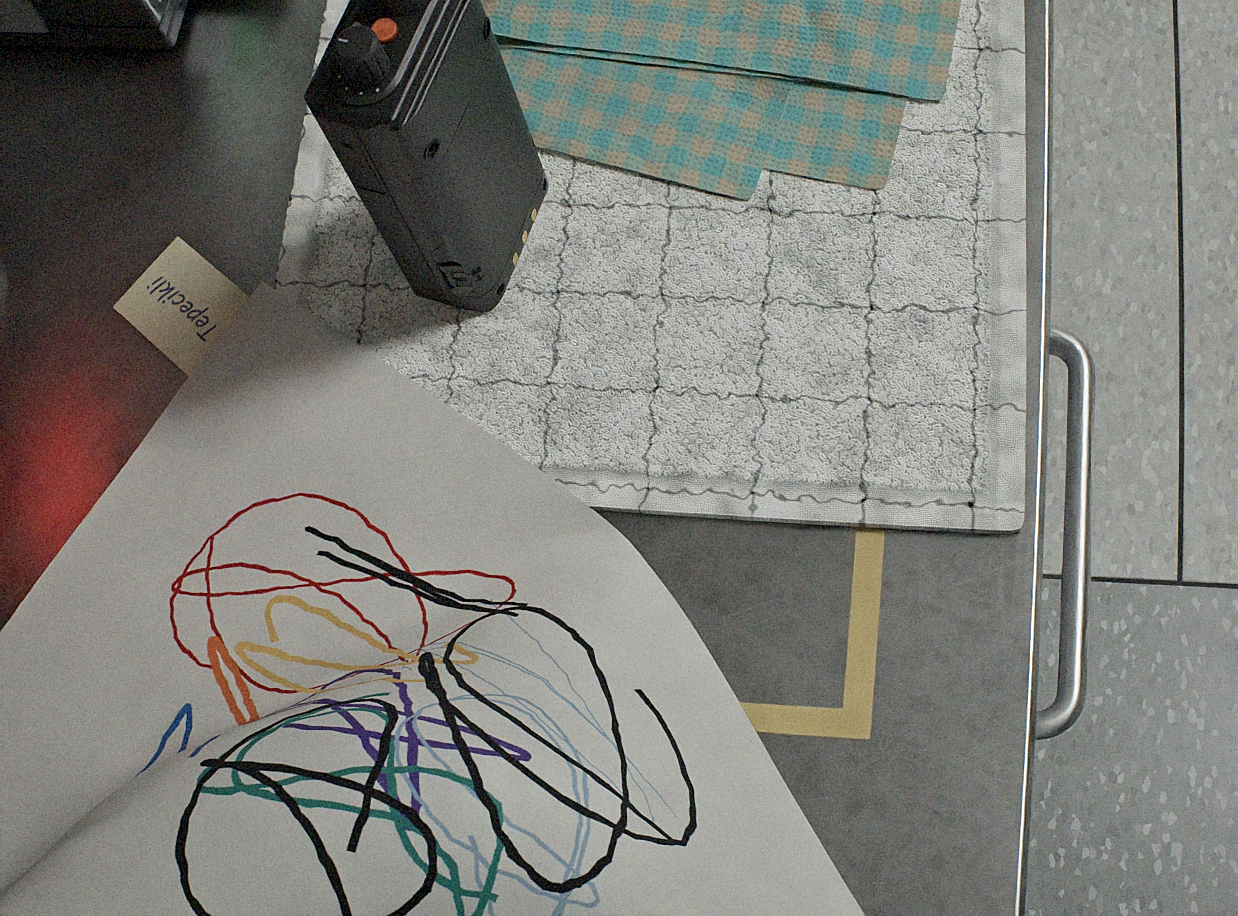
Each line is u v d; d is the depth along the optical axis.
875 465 0.567
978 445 0.565
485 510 0.581
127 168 0.646
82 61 0.665
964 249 0.586
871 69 0.608
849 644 0.555
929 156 0.598
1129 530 1.450
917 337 0.579
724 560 0.569
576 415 0.586
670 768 0.518
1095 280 1.522
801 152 0.604
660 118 0.614
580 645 0.541
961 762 0.539
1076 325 1.511
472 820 0.473
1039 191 0.594
